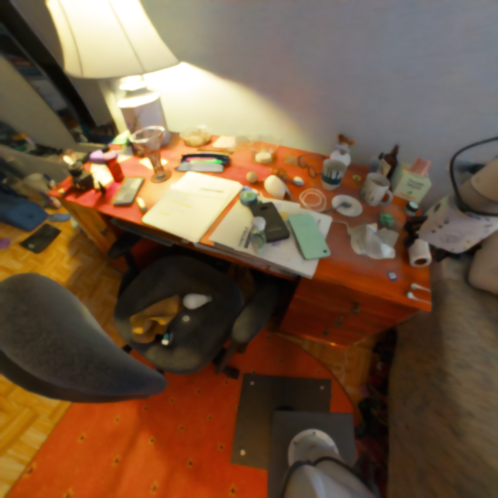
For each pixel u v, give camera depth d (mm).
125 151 965
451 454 551
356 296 587
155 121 863
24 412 909
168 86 935
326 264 588
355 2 546
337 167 736
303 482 225
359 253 606
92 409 901
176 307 810
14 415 907
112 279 1365
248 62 748
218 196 731
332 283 559
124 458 805
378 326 705
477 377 589
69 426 868
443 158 769
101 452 818
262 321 670
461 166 306
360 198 739
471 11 519
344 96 742
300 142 999
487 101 609
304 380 1010
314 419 487
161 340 751
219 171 814
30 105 1367
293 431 471
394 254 579
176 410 920
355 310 595
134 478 775
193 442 838
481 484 507
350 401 942
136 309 820
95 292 1302
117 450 819
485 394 566
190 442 838
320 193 756
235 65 773
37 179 1866
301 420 487
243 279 1383
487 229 285
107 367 328
